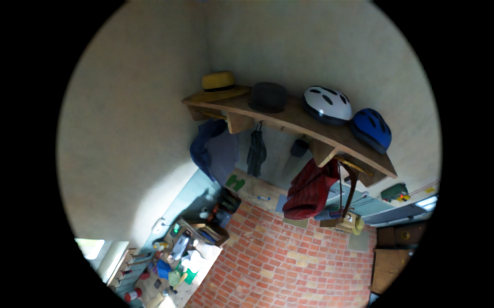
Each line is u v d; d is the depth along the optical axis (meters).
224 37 0.392
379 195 0.541
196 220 1.186
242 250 1.176
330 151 0.328
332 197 1.002
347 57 0.219
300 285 0.668
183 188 0.814
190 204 0.975
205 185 1.173
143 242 0.390
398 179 0.313
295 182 0.968
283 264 0.979
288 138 0.760
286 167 1.040
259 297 0.602
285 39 0.306
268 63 0.449
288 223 1.446
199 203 1.155
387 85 0.158
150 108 0.365
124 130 0.265
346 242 0.978
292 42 0.304
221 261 1.027
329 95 0.265
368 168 0.326
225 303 0.507
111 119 0.188
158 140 0.482
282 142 0.821
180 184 0.774
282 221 1.479
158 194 0.558
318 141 0.503
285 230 1.373
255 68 0.504
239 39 0.384
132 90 0.235
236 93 0.438
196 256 0.557
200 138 0.685
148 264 0.365
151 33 0.153
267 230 1.398
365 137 0.238
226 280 0.805
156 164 0.507
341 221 0.919
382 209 0.588
